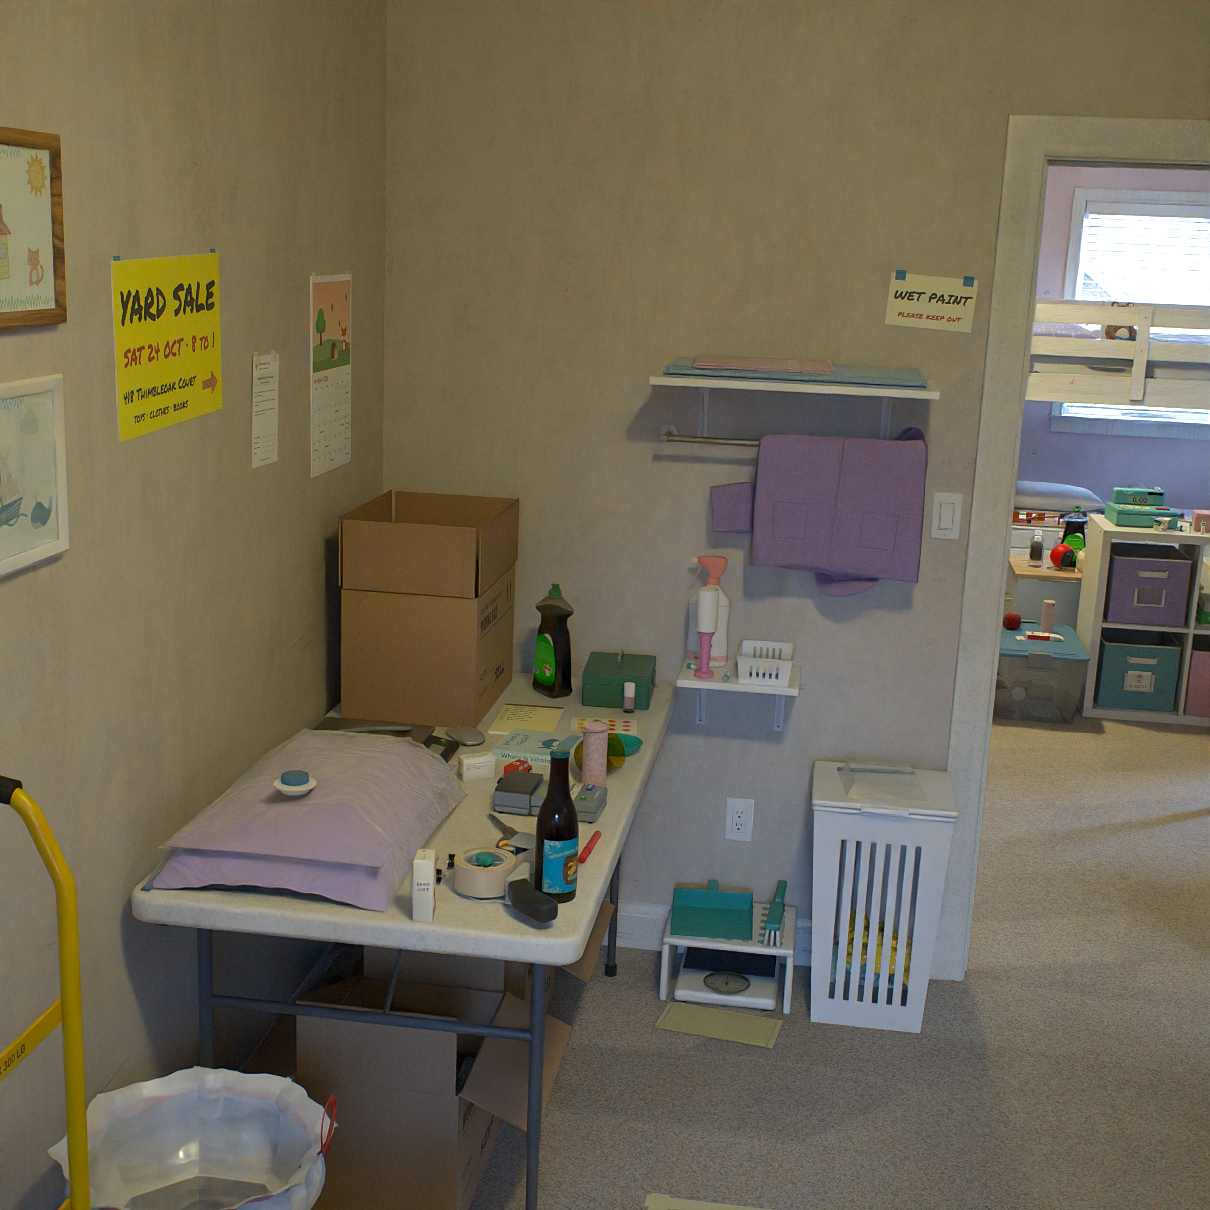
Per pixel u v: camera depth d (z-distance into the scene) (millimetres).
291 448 3300
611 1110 3385
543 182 3769
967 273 3669
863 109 3623
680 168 3714
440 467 3965
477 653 3487
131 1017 2708
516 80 3726
